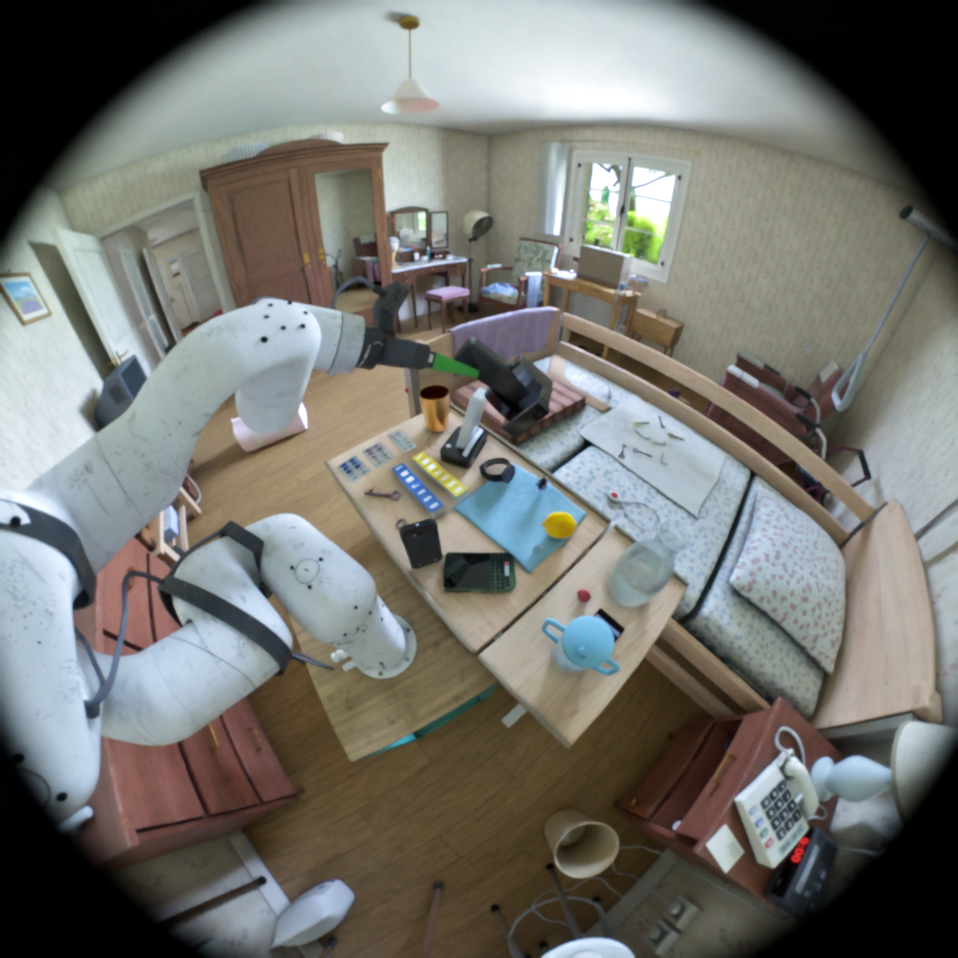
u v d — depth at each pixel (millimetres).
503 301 3037
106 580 437
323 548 304
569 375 1515
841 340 1219
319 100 926
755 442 1715
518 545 608
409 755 871
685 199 1576
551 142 1834
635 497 984
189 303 4841
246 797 432
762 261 1439
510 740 923
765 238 1296
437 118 1679
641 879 468
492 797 774
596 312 2948
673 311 2374
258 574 299
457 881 533
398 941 330
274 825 582
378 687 463
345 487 686
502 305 3085
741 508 1034
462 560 573
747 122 643
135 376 1062
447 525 640
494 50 614
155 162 702
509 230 3137
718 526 903
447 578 548
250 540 280
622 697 1008
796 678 525
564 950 199
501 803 758
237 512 1557
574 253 2758
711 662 664
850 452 1189
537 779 817
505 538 618
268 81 537
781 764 318
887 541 513
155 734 109
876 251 635
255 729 730
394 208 2472
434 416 777
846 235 755
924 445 471
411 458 767
